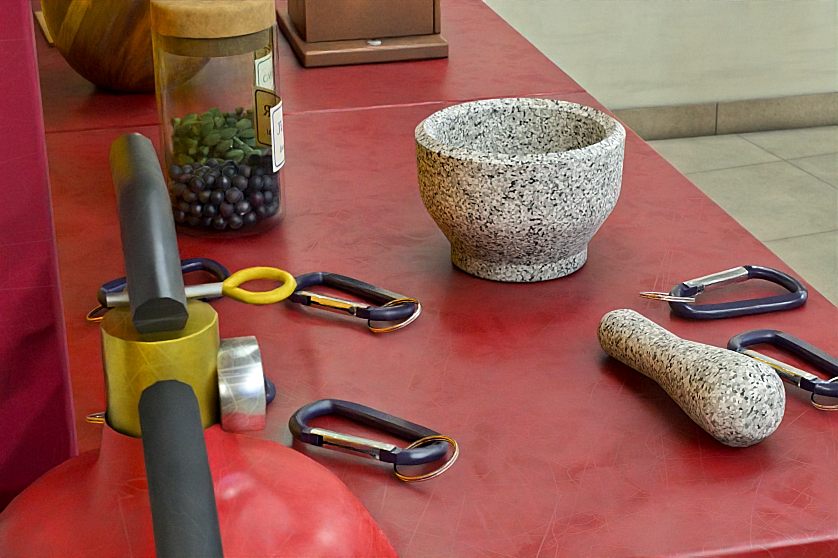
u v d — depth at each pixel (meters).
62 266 0.974
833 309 0.898
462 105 0.984
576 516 0.701
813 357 0.830
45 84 1.344
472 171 0.899
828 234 3.505
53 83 1.346
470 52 1.416
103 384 0.826
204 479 0.432
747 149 4.048
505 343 0.864
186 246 1.001
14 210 0.560
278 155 1.014
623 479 0.729
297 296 0.904
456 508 0.709
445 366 0.839
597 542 0.681
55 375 0.585
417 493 0.721
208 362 0.474
